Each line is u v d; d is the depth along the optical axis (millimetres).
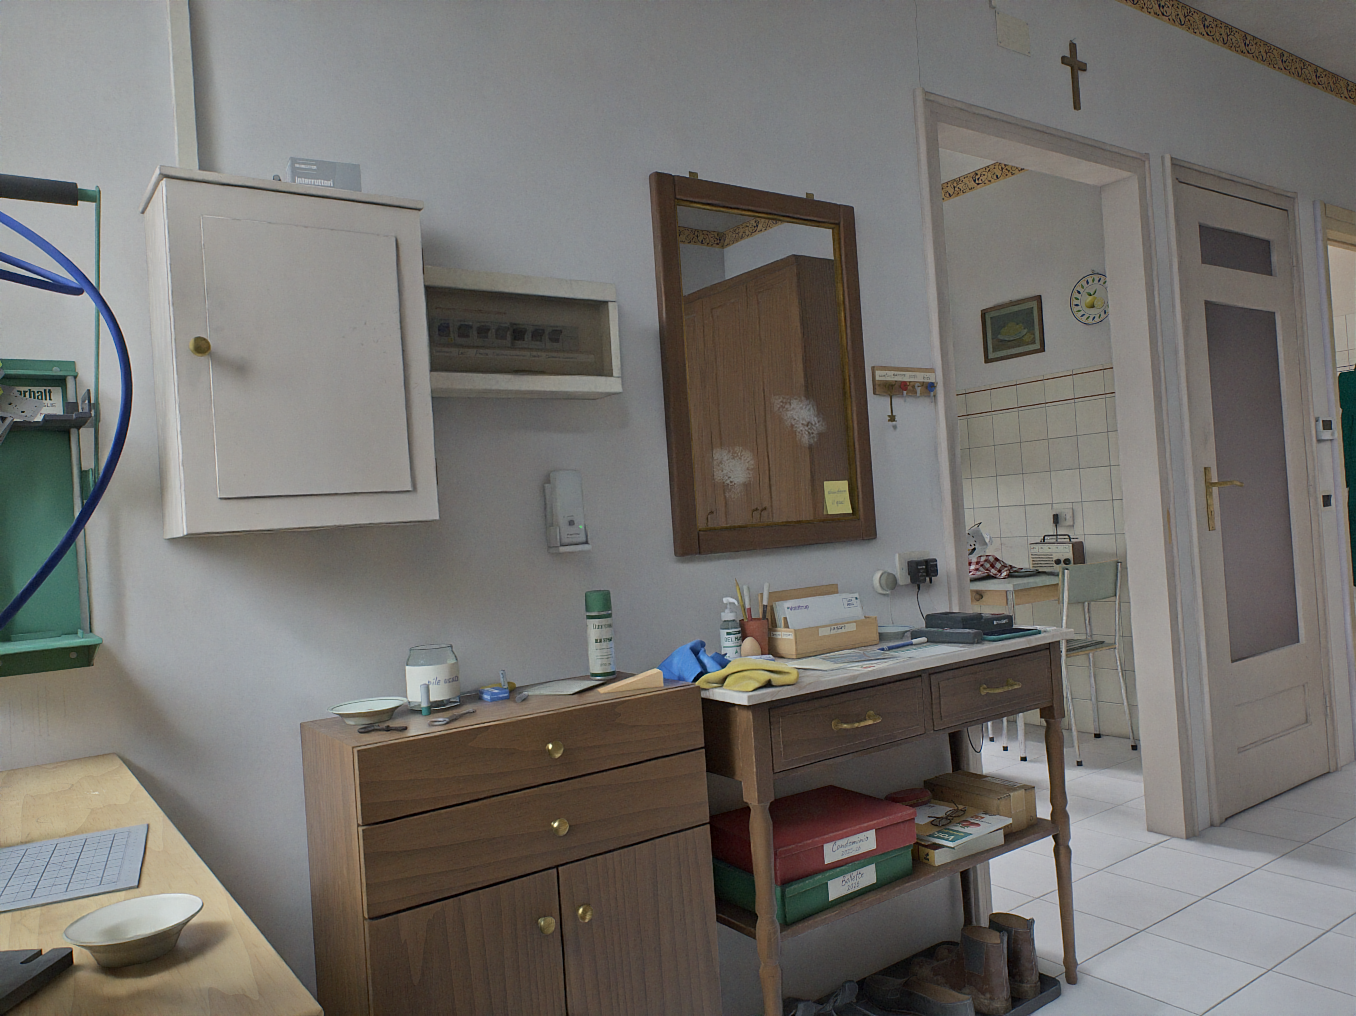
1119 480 4461
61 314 1476
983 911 2580
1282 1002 2132
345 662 1689
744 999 2139
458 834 1477
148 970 694
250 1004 632
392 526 1747
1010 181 4851
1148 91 3265
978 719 2113
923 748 2497
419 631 1766
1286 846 3037
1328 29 3706
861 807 2042
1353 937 2412
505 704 1670
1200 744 3254
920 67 2617
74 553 1468
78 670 1467
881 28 2537
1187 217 3352
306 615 1656
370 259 1553
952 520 2569
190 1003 639
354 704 1649
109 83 1527
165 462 1489
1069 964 2266
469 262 1855
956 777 2402
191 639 1555
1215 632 3326
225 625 1584
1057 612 4747
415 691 1661
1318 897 2652
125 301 1525
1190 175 3371
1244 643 3470
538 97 1956
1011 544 4938
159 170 1387
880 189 2506
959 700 2070
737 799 2154
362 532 1717
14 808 1183
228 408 1424
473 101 1876
